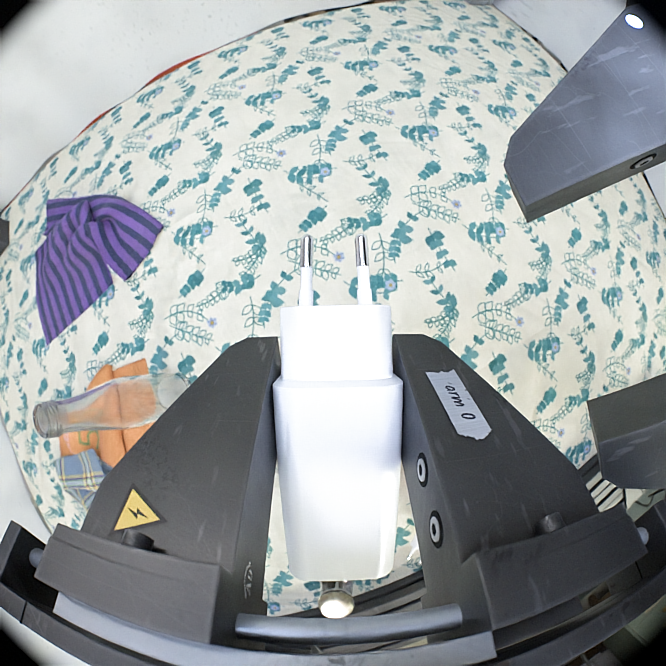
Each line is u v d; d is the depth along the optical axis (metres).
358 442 0.080
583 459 0.344
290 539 0.082
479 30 0.407
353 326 0.090
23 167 0.371
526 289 0.365
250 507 0.053
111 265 0.367
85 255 0.370
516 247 0.370
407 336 0.097
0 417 0.989
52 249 0.357
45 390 0.371
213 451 0.060
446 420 0.067
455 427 0.064
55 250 0.361
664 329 0.353
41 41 0.181
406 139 0.385
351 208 0.378
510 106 0.389
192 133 0.395
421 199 0.377
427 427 0.065
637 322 0.356
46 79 0.255
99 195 0.377
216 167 0.388
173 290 0.376
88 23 0.215
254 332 0.369
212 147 0.391
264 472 0.069
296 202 0.380
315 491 0.080
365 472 0.080
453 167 0.380
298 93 0.396
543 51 0.403
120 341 0.373
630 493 0.291
